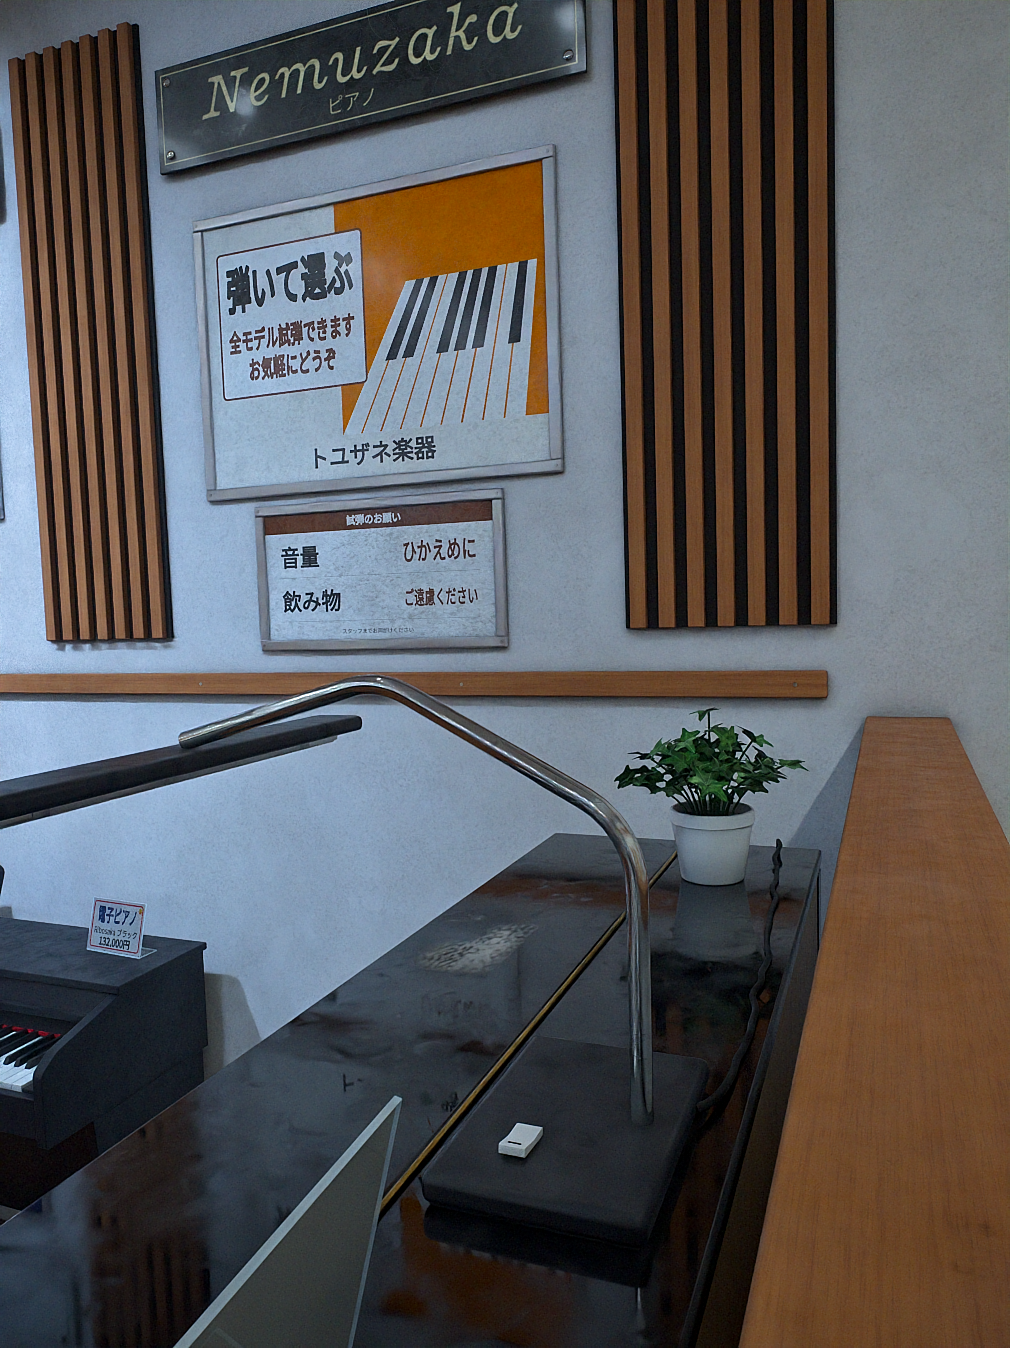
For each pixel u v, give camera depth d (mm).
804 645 1584
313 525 1903
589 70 1637
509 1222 524
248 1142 610
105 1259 503
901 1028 432
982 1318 258
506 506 1756
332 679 1901
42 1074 1637
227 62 1873
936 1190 314
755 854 1263
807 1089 381
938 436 1486
